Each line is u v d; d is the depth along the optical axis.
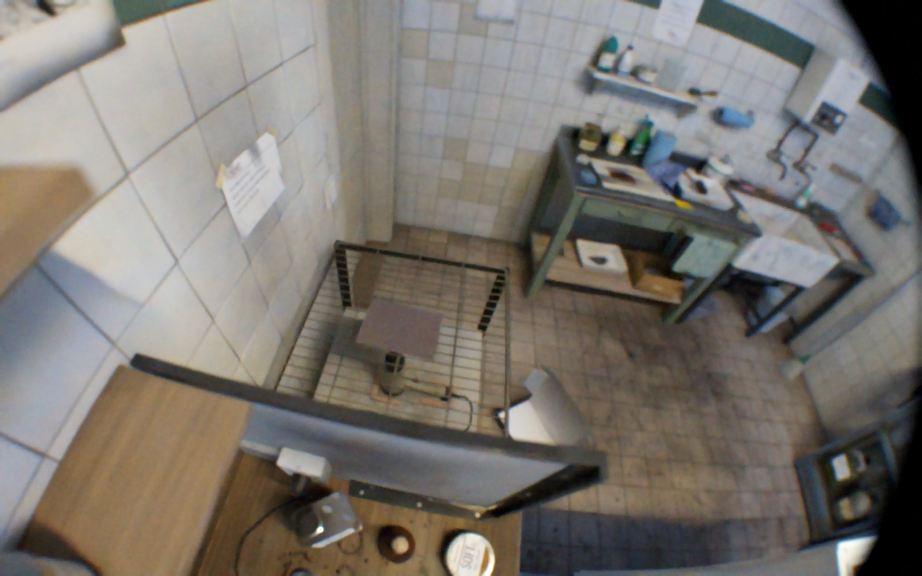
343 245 1.105
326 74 0.861
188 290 0.519
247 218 0.652
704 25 1.252
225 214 0.582
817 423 1.615
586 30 1.461
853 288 1.486
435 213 2.577
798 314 1.988
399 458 0.478
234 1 0.456
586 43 1.509
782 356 1.972
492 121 1.958
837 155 1.394
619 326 2.134
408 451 0.439
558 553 1.320
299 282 0.987
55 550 0.251
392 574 0.613
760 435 1.610
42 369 0.288
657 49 1.423
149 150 0.387
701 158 1.762
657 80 1.536
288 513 0.680
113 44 0.289
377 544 0.650
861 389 1.356
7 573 0.169
